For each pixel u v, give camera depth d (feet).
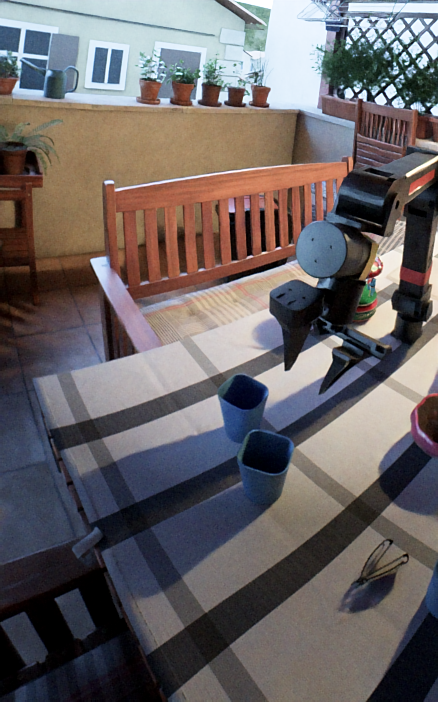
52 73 5.672
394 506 0.917
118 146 6.401
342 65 9.300
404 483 1.043
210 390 1.506
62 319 3.871
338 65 10.280
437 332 2.281
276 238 6.324
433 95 7.752
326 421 1.419
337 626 0.404
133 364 1.534
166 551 0.575
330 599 0.497
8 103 4.883
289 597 0.492
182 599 0.418
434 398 1.498
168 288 3.398
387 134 7.947
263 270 6.204
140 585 0.425
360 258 1.233
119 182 6.379
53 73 5.680
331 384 1.131
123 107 6.440
